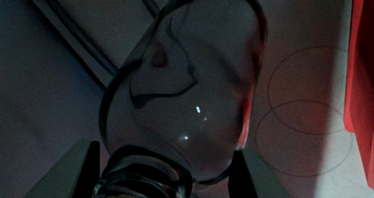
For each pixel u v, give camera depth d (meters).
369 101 0.221
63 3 0.291
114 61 0.308
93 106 0.342
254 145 0.325
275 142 0.320
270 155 0.327
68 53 0.345
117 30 0.295
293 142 0.317
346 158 0.315
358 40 0.255
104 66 0.304
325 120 0.302
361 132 0.244
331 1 0.258
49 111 0.299
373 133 0.213
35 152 0.274
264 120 0.311
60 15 0.289
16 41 0.302
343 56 0.275
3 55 0.287
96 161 0.101
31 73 0.301
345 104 0.286
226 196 0.357
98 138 0.330
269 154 0.326
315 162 0.322
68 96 0.322
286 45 0.278
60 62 0.332
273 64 0.287
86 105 0.335
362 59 0.241
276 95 0.299
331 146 0.312
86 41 0.297
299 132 0.311
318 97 0.293
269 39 0.278
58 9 0.287
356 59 0.259
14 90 0.281
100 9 0.289
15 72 0.289
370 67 0.222
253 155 0.103
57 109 0.307
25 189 0.255
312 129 0.308
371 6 0.244
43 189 0.082
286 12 0.266
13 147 0.261
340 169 0.322
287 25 0.271
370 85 0.219
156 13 0.276
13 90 0.281
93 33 0.299
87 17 0.294
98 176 0.106
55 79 0.319
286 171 0.332
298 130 0.310
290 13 0.266
